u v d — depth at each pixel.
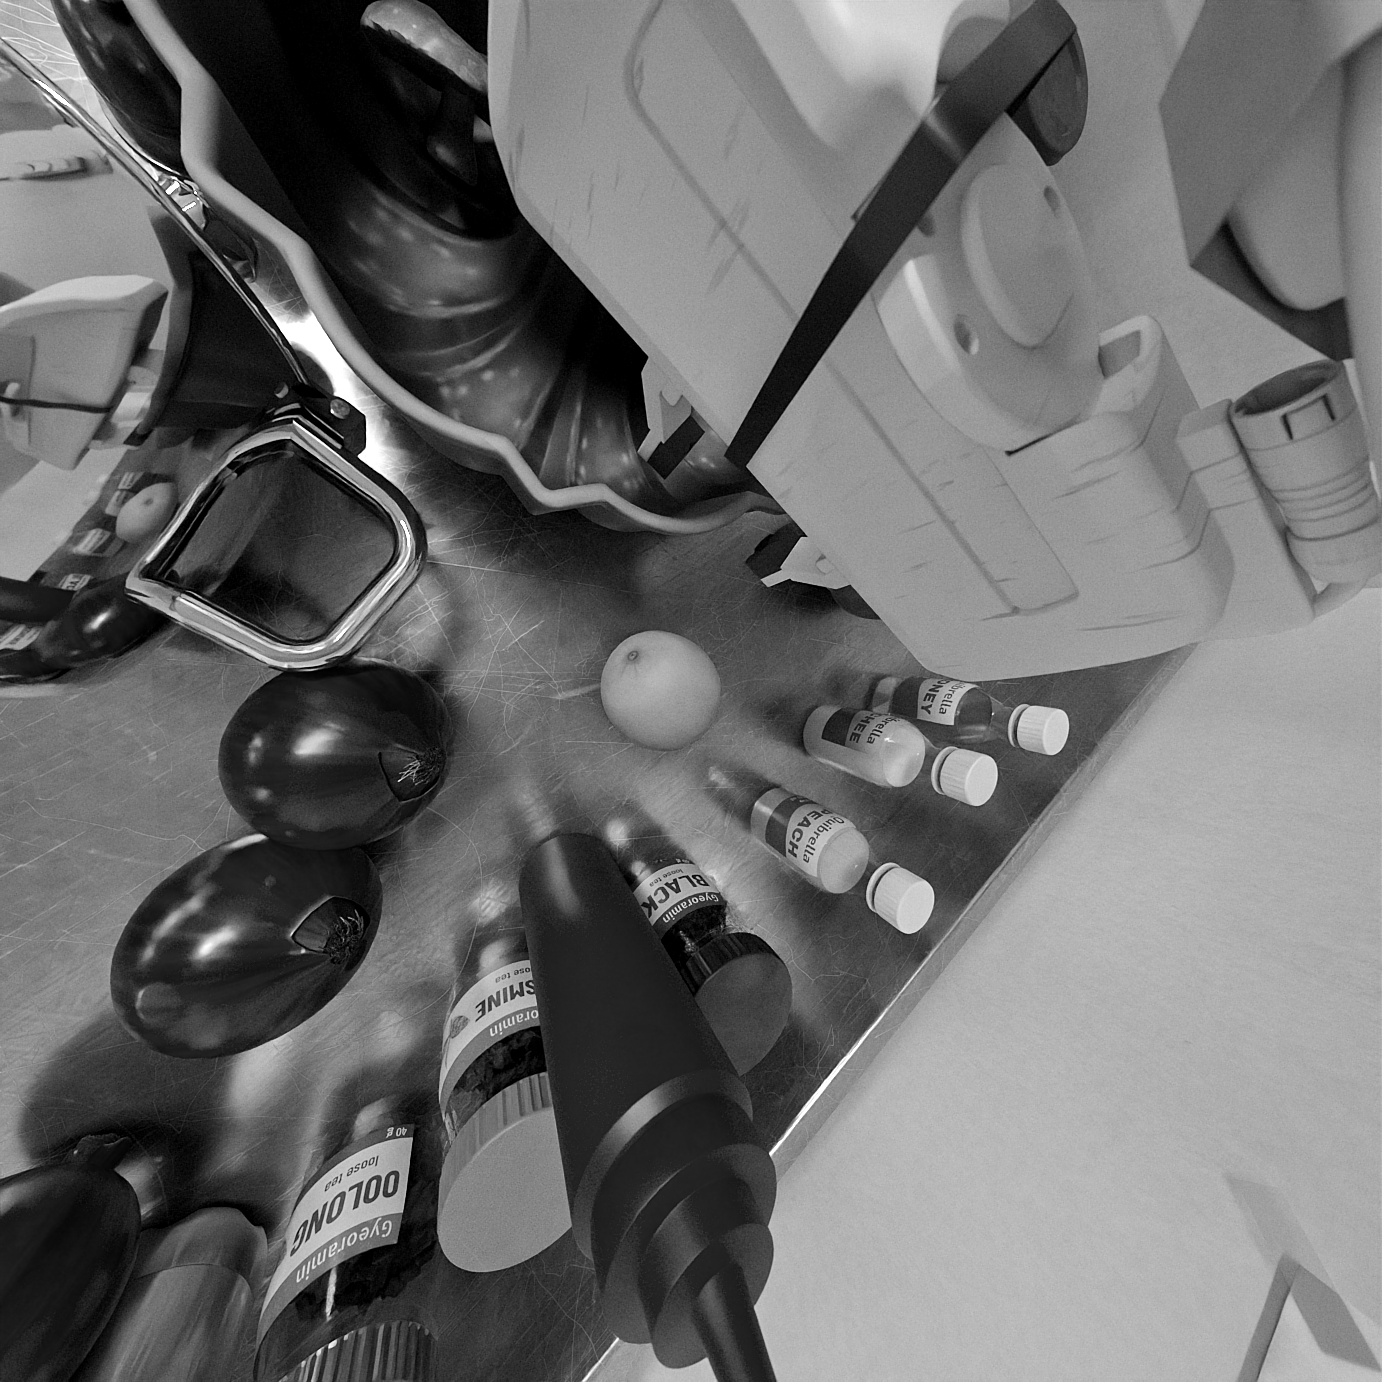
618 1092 0.115
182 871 0.149
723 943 0.199
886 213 0.062
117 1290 0.153
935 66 0.058
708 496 0.235
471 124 0.172
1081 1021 0.230
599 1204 0.103
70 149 0.090
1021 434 0.079
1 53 0.086
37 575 0.093
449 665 0.218
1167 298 0.360
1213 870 0.256
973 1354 0.168
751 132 0.073
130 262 0.096
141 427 0.101
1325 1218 0.158
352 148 0.171
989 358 0.073
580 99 0.081
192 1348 0.164
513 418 0.213
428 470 0.206
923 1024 0.260
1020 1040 0.235
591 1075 0.123
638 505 0.234
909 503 0.108
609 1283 0.094
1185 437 0.081
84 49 0.132
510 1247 0.159
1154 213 0.342
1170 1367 0.150
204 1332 0.169
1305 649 0.344
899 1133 0.227
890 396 0.094
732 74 0.068
